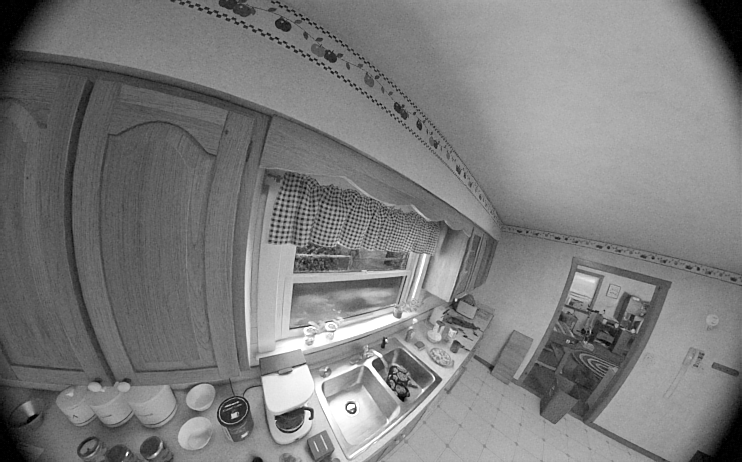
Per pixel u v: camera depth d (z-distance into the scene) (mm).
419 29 228
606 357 1669
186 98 173
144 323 178
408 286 1431
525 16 122
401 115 457
